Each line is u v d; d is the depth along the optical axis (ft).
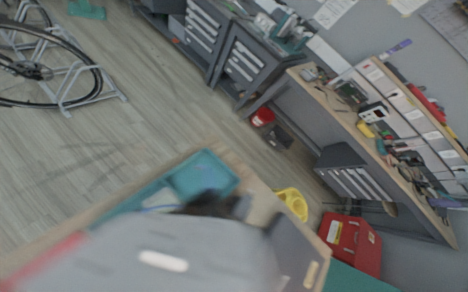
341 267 2.967
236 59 3.900
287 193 3.180
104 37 4.602
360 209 5.158
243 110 5.878
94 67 2.773
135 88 4.225
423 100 2.619
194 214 0.375
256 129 5.677
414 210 3.019
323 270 1.151
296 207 3.436
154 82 4.625
